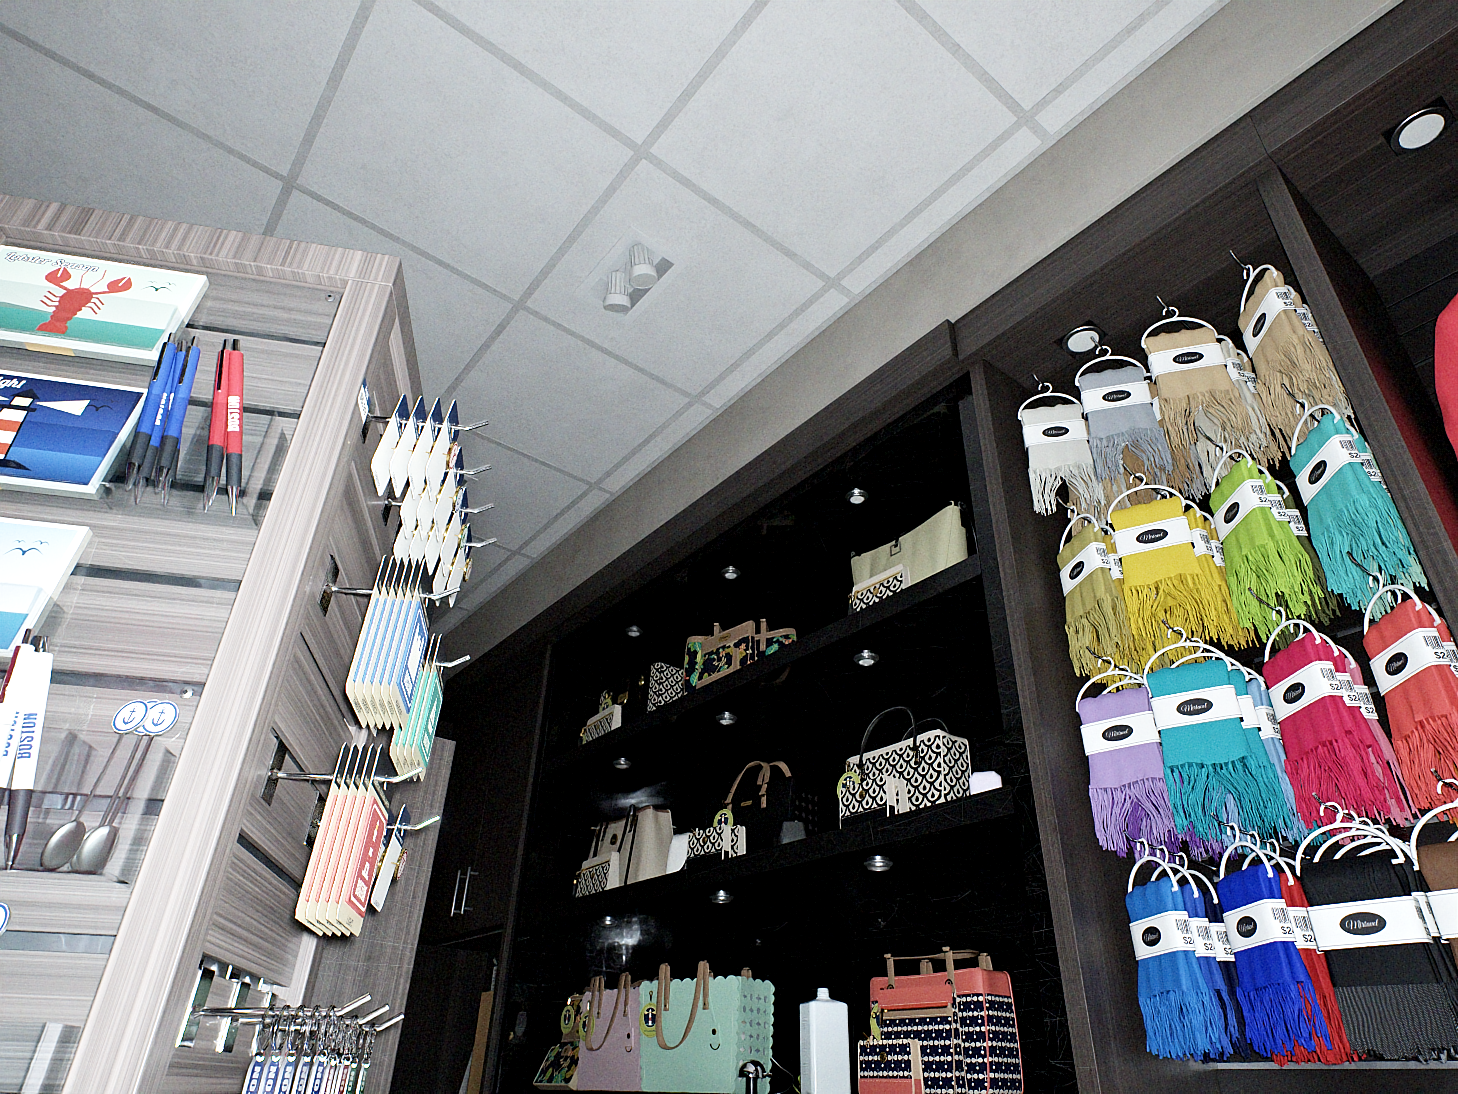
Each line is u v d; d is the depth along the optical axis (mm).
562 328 2572
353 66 1929
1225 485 1599
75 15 1850
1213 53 1758
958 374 2119
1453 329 1435
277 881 684
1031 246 1982
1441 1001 1117
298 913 568
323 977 992
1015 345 2034
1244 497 1537
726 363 2686
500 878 3277
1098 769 1572
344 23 1851
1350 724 1320
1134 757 1545
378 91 1976
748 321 2538
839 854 1906
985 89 1940
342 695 807
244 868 610
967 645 2150
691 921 2689
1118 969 1457
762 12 1813
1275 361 1594
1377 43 1501
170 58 1924
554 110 2004
